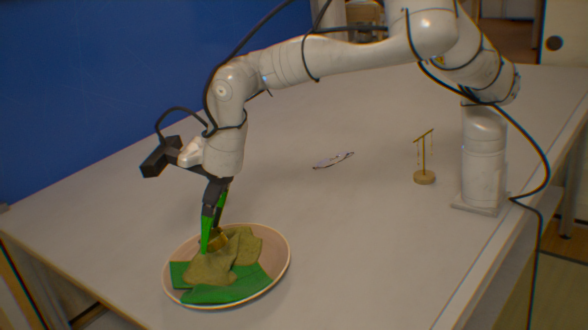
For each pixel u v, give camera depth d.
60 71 1.541
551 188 2.067
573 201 2.017
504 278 1.647
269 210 1.262
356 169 1.385
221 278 1.009
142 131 1.821
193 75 1.953
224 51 2.054
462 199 1.152
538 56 1.980
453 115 1.610
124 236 1.254
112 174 1.597
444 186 1.240
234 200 1.333
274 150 1.576
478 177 1.081
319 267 1.034
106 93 1.678
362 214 1.184
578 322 1.727
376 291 0.946
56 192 1.540
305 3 2.399
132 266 1.135
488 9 5.600
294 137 1.642
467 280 0.941
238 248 1.111
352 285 0.971
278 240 1.084
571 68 1.823
